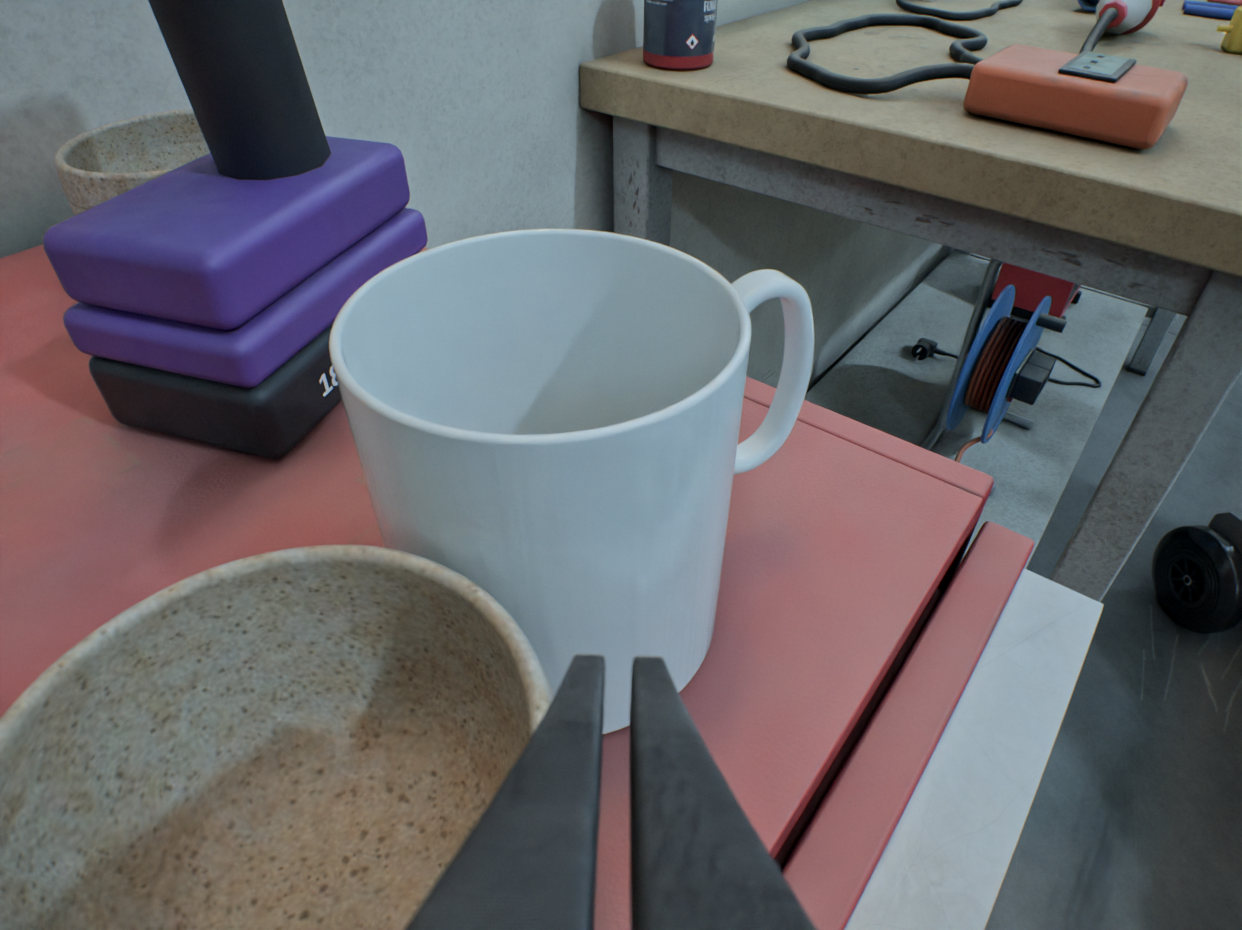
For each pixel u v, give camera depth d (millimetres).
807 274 1354
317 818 156
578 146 744
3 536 231
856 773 196
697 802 66
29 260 376
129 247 222
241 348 231
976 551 257
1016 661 228
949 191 559
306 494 249
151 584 218
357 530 237
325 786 160
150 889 136
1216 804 1093
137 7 410
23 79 383
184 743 147
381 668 161
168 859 141
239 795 153
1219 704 1222
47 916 116
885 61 729
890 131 563
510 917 52
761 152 676
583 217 794
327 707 162
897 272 1806
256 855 149
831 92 637
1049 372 1290
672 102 660
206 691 148
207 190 252
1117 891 1001
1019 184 528
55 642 202
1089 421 1505
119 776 136
